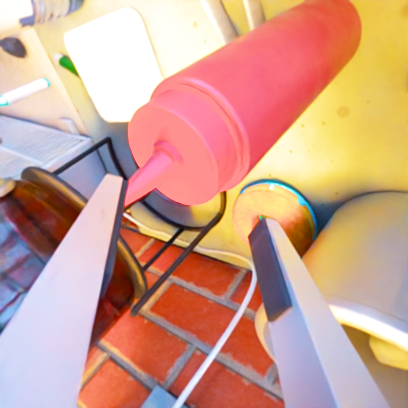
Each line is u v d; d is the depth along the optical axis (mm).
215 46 264
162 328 425
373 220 226
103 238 66
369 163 247
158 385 365
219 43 260
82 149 496
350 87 221
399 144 225
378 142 233
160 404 332
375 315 158
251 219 333
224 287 451
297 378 69
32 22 286
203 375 357
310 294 79
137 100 362
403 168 234
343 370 65
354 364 67
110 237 67
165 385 363
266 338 246
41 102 563
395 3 179
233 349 371
